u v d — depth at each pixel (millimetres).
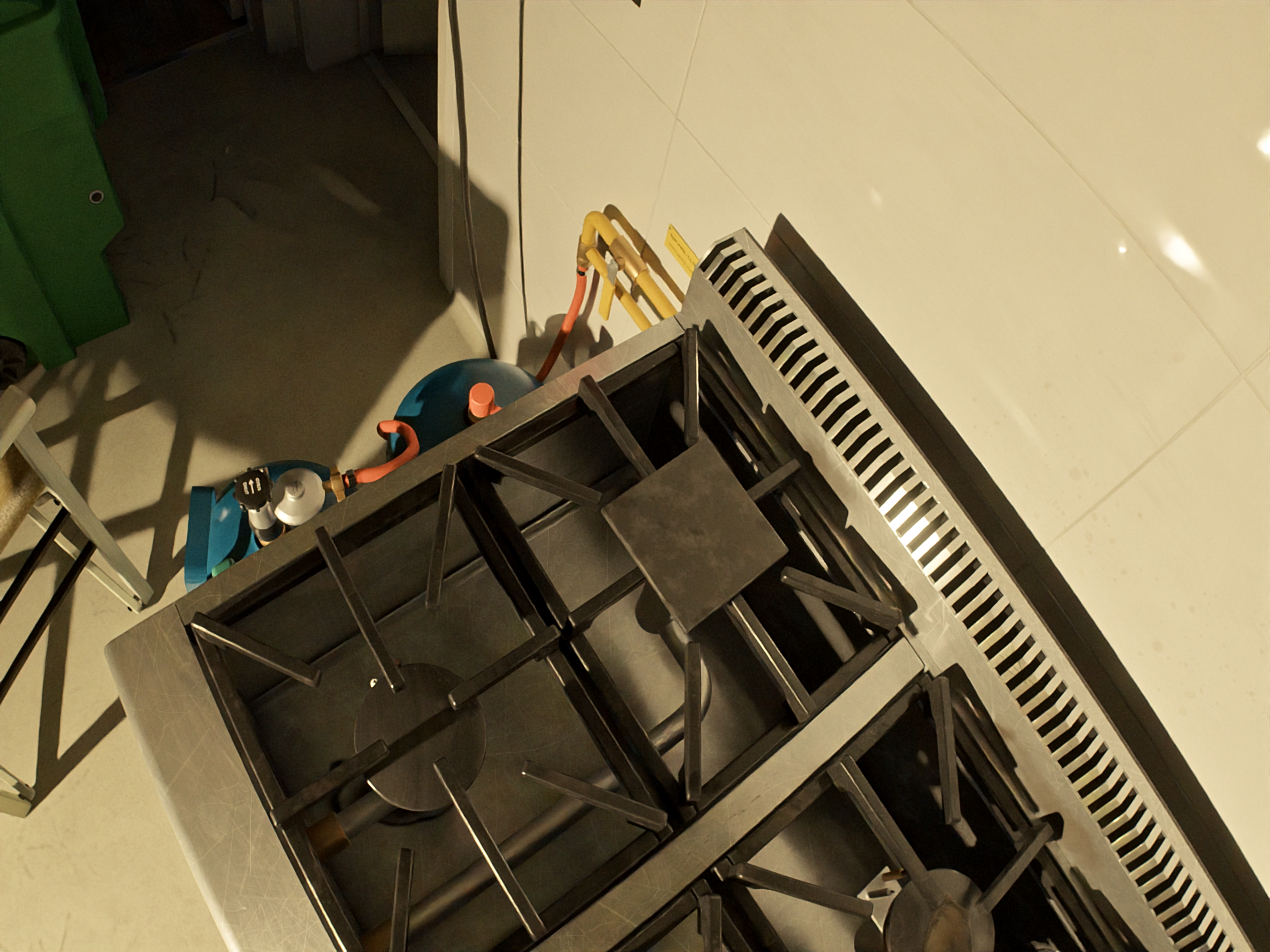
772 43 767
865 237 784
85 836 1253
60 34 1132
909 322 784
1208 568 597
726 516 742
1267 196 445
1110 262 573
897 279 773
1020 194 617
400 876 573
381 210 1957
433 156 2060
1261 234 460
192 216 1850
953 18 593
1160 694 687
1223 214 478
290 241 1870
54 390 1591
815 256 855
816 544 803
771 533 744
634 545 713
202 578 995
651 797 666
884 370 841
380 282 1866
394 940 552
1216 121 455
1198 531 594
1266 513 533
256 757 615
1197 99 459
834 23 693
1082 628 745
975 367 736
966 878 684
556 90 1134
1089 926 677
